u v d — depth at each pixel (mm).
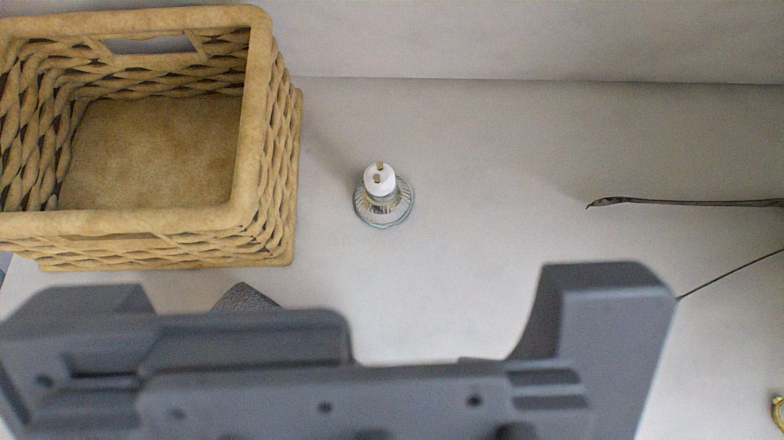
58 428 63
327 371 61
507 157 374
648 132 375
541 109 387
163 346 68
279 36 362
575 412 62
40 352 70
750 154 365
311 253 353
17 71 328
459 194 364
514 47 360
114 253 313
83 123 390
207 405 60
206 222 255
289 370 61
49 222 258
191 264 342
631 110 383
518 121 384
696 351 316
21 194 327
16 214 261
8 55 319
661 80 387
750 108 379
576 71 382
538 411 62
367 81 405
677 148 369
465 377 59
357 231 358
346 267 348
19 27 311
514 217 356
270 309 73
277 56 338
